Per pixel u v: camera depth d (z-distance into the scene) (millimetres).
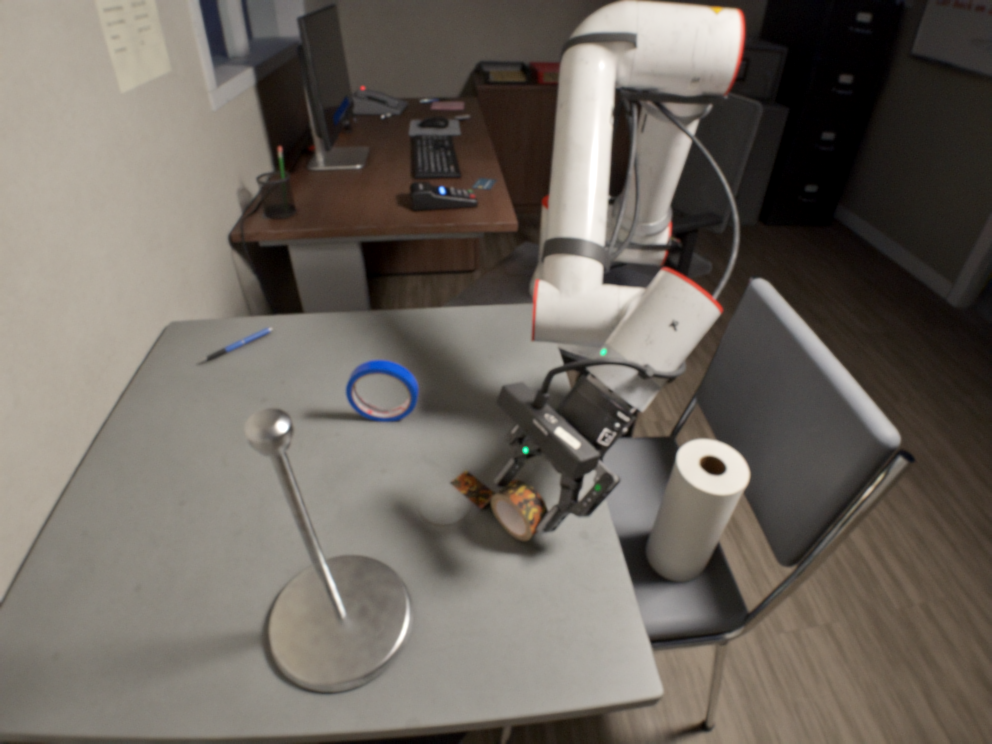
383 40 2915
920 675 1144
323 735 445
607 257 686
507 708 468
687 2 2950
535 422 530
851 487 614
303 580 549
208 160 1156
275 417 352
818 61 2636
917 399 1956
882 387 2010
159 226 940
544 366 868
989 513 1520
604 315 641
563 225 662
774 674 1166
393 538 609
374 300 2409
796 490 701
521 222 3130
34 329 615
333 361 864
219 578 557
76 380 695
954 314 2481
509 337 929
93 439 725
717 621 781
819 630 1248
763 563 1402
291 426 358
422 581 567
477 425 758
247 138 1406
